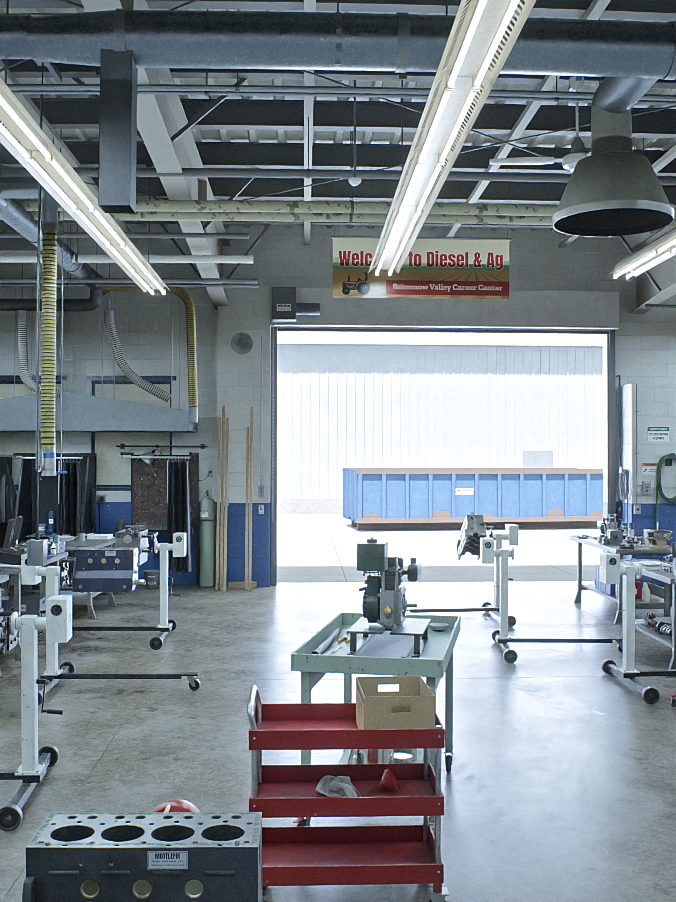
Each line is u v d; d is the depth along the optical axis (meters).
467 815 4.828
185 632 9.961
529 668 8.261
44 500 13.590
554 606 11.749
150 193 10.090
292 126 8.835
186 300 12.446
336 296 9.822
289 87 6.595
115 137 5.020
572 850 4.377
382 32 5.037
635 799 5.036
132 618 10.814
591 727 6.420
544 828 4.647
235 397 13.512
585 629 10.149
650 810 4.872
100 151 5.017
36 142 5.517
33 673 5.049
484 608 10.784
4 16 5.026
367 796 3.865
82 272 11.321
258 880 1.907
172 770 5.524
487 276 9.884
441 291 9.864
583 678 7.871
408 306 13.568
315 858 3.888
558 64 5.150
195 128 8.882
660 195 5.754
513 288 13.932
